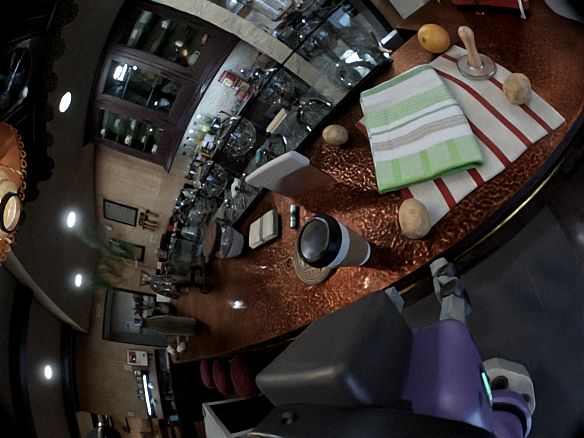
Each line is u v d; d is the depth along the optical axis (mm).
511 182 151
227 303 607
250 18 2386
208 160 1836
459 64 197
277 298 427
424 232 209
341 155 386
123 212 2149
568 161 373
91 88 752
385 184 271
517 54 107
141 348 2333
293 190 441
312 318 341
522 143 135
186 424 3311
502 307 168
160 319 704
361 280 291
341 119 411
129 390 1704
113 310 4332
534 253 146
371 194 314
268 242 505
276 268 455
